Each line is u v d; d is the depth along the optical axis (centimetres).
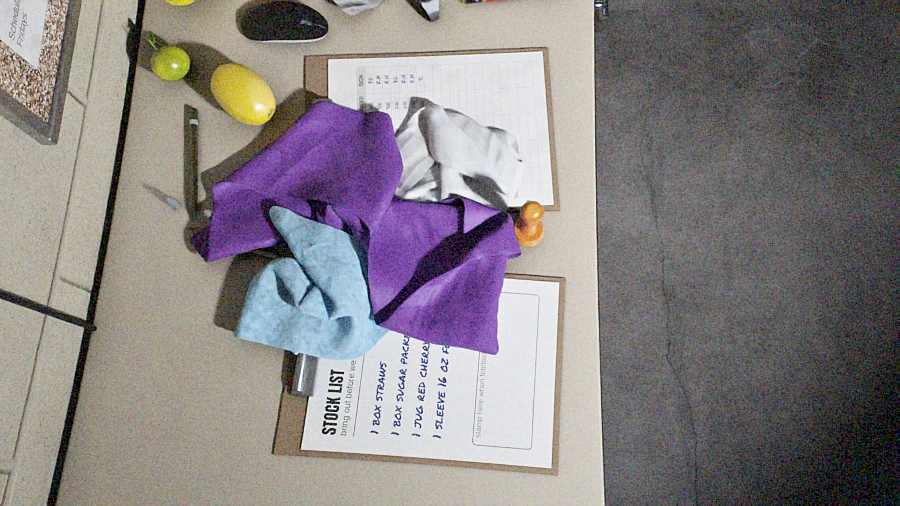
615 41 185.4
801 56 183.7
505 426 85.7
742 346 164.0
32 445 82.2
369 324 88.7
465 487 84.4
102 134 94.0
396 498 84.2
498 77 98.4
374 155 92.4
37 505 83.8
